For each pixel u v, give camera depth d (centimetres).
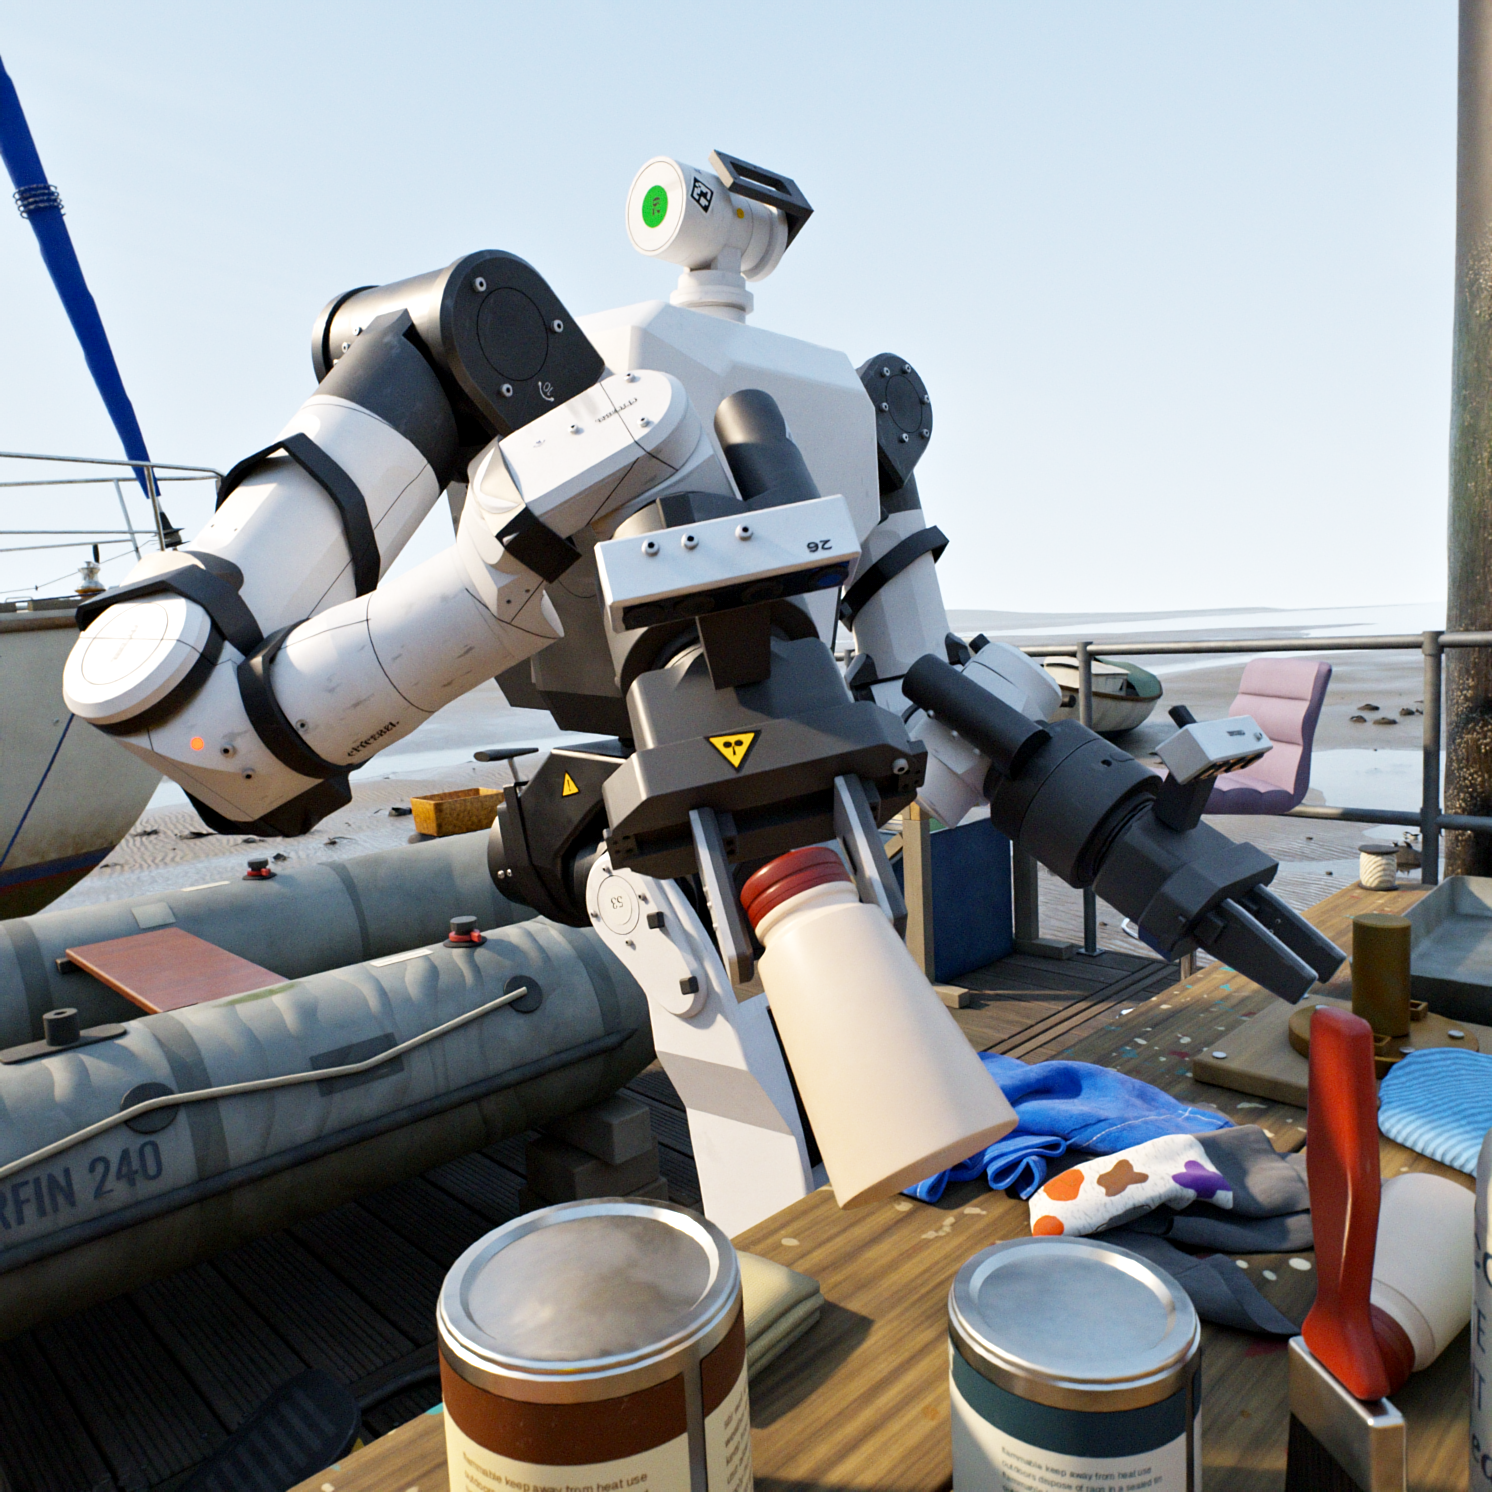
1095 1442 37.1
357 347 64.2
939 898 353.6
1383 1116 72.7
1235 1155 66.4
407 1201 233.5
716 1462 37.9
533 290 66.4
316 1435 140.7
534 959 192.8
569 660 82.9
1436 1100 72.1
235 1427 167.2
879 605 100.2
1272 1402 49.2
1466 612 309.0
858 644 103.1
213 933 241.1
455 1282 40.3
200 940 222.1
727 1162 85.6
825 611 85.4
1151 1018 96.8
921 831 337.1
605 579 37.9
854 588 100.9
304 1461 138.0
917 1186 67.6
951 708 70.2
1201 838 66.7
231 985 190.4
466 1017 177.0
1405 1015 81.1
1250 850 67.1
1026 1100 74.0
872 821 40.3
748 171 81.4
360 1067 163.4
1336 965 62.9
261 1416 146.9
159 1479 157.3
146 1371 181.3
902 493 99.7
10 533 438.8
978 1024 319.6
